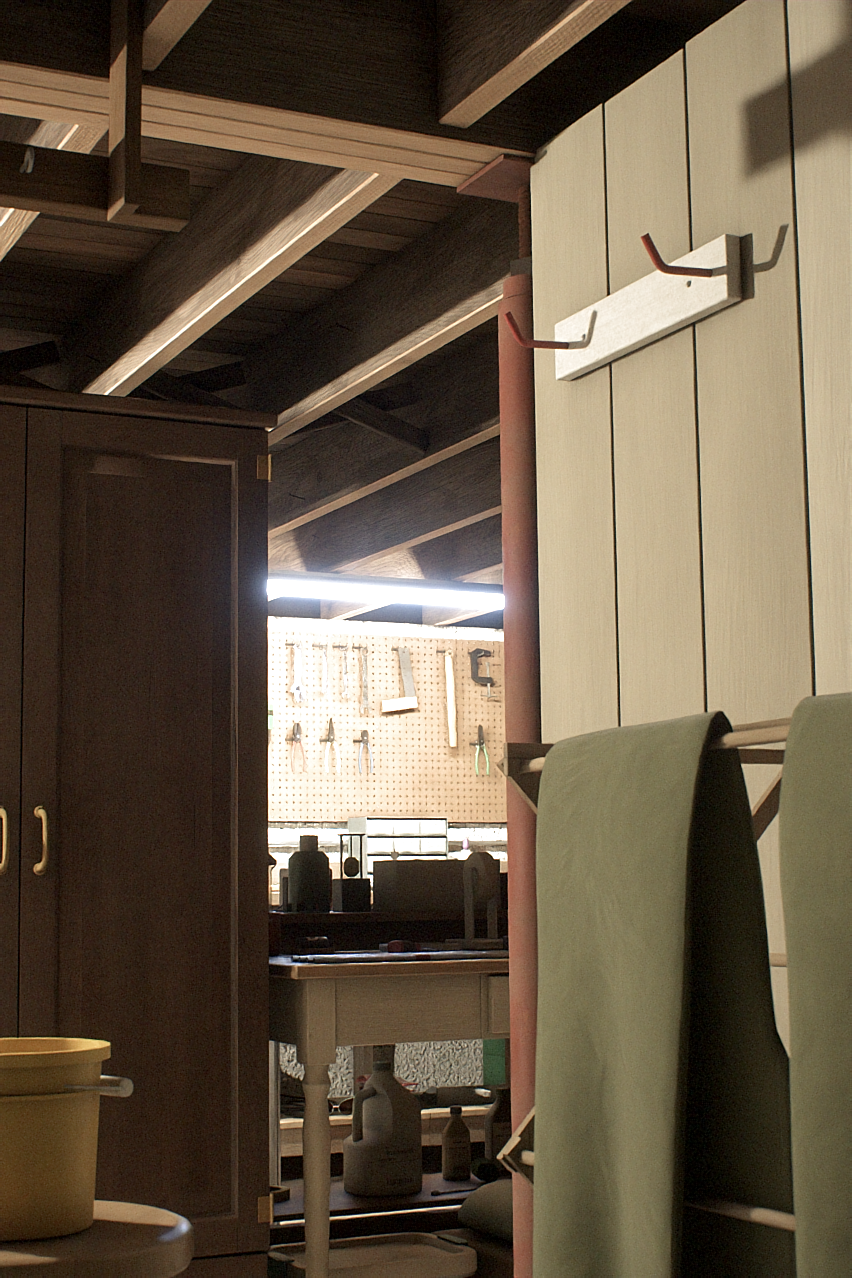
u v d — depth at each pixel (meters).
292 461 4.926
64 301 3.683
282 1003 3.513
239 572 3.420
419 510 5.170
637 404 2.157
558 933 1.496
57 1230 1.629
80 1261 1.543
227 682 3.393
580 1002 1.458
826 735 1.214
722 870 1.344
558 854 1.506
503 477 2.410
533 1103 2.285
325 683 6.599
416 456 4.255
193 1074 3.271
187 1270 3.222
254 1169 3.297
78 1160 1.652
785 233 1.917
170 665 3.342
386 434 4.170
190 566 3.381
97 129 2.347
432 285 3.281
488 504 4.808
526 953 2.310
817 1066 1.182
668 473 2.093
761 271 1.952
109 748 3.276
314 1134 3.373
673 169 2.111
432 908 4.218
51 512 3.279
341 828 6.647
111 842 3.257
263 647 3.423
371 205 3.183
